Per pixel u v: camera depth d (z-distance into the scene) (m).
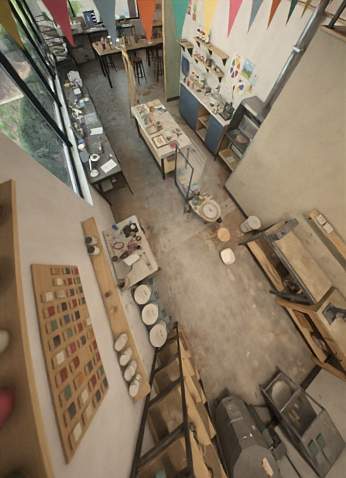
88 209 1.695
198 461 0.623
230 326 2.199
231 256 2.571
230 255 2.599
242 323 2.222
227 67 2.571
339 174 1.286
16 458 0.276
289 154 1.642
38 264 0.680
